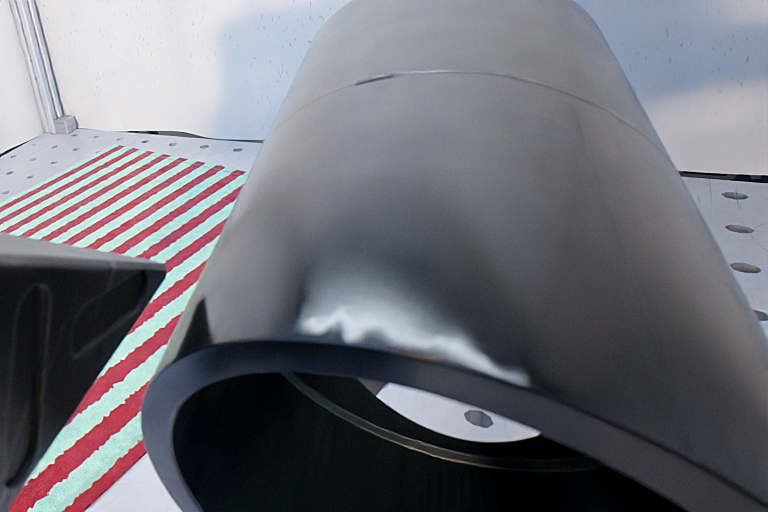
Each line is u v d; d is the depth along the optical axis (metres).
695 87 0.432
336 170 0.086
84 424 0.367
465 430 0.301
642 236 0.066
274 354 0.064
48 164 0.845
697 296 0.060
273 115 0.703
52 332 0.065
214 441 0.098
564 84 0.094
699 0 0.413
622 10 0.443
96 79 0.894
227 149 0.728
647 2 0.432
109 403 0.378
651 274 0.061
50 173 0.808
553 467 0.092
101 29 0.850
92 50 0.876
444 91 0.094
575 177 0.073
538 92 0.091
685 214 0.075
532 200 0.069
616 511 0.082
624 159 0.079
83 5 0.853
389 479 0.103
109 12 0.831
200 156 0.729
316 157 0.093
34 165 0.857
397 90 0.099
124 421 0.361
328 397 0.114
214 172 0.669
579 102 0.090
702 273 0.064
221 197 0.607
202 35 0.723
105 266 0.076
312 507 0.100
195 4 0.713
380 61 0.113
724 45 0.414
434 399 0.322
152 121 0.861
